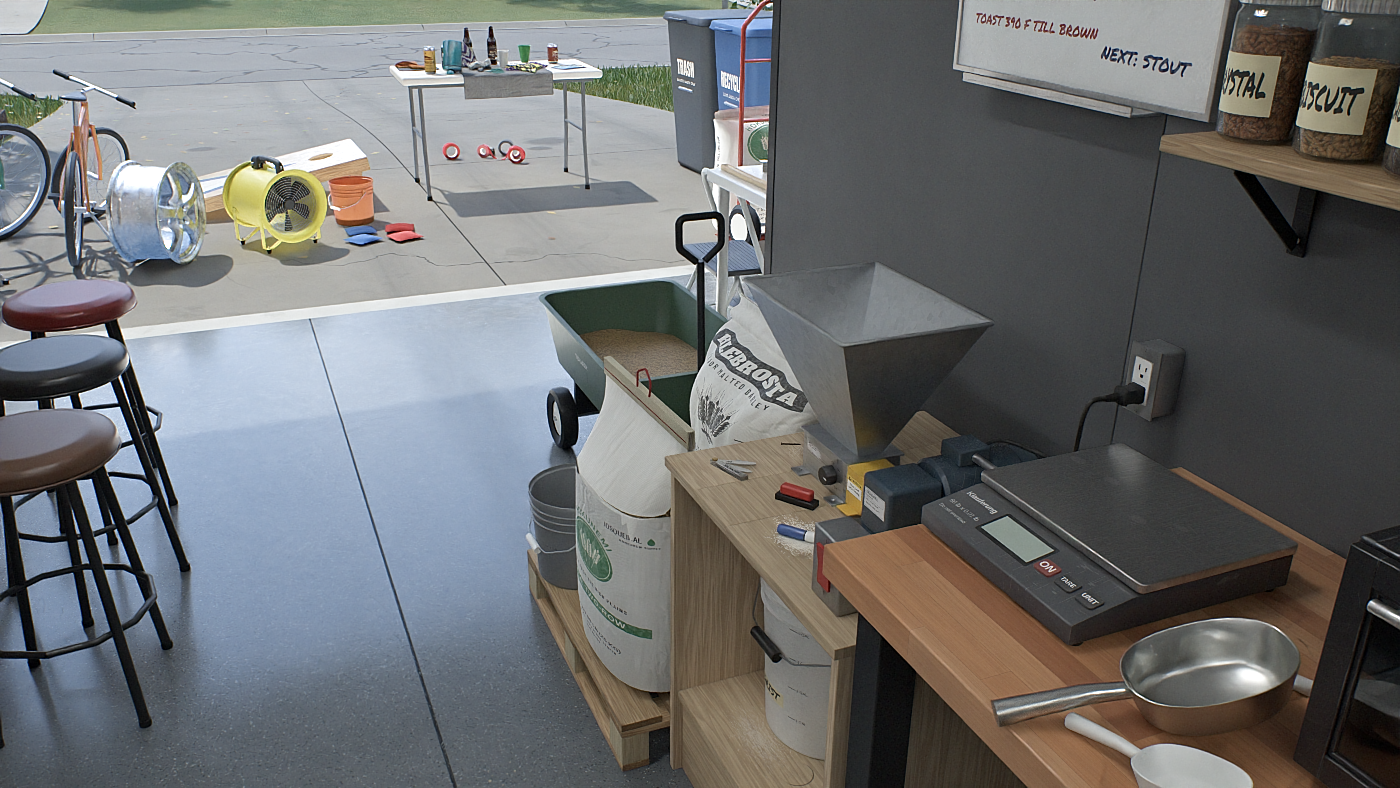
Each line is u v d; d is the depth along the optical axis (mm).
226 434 3827
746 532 1833
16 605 2882
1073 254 1823
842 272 2045
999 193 1975
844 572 1410
